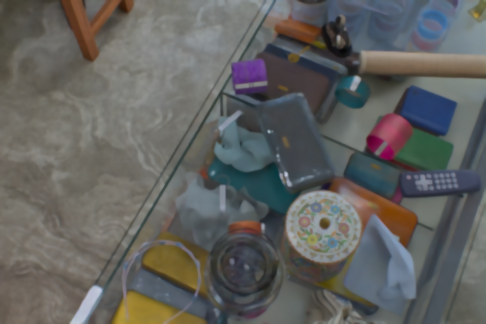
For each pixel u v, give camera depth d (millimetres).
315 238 984
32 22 2486
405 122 1161
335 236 986
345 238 987
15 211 2144
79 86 2365
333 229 990
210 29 2495
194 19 2515
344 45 1269
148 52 2440
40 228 2120
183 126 2303
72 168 2218
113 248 2096
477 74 1251
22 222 2128
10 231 2113
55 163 2225
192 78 2394
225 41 2472
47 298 2020
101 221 2136
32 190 2179
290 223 998
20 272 2054
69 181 2197
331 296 1057
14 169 2211
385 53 1249
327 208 1006
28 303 2012
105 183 2197
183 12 2528
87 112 2317
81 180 2199
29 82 2366
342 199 1019
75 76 2383
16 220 2130
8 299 2016
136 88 2368
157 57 2431
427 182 1155
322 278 1069
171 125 2303
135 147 2261
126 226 2131
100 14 2347
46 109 2318
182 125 2305
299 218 999
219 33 2488
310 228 990
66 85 2365
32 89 2353
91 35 2310
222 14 2529
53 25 2482
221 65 2423
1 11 2504
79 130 2284
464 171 1169
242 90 1212
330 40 1296
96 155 2243
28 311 2001
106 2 2372
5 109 2314
